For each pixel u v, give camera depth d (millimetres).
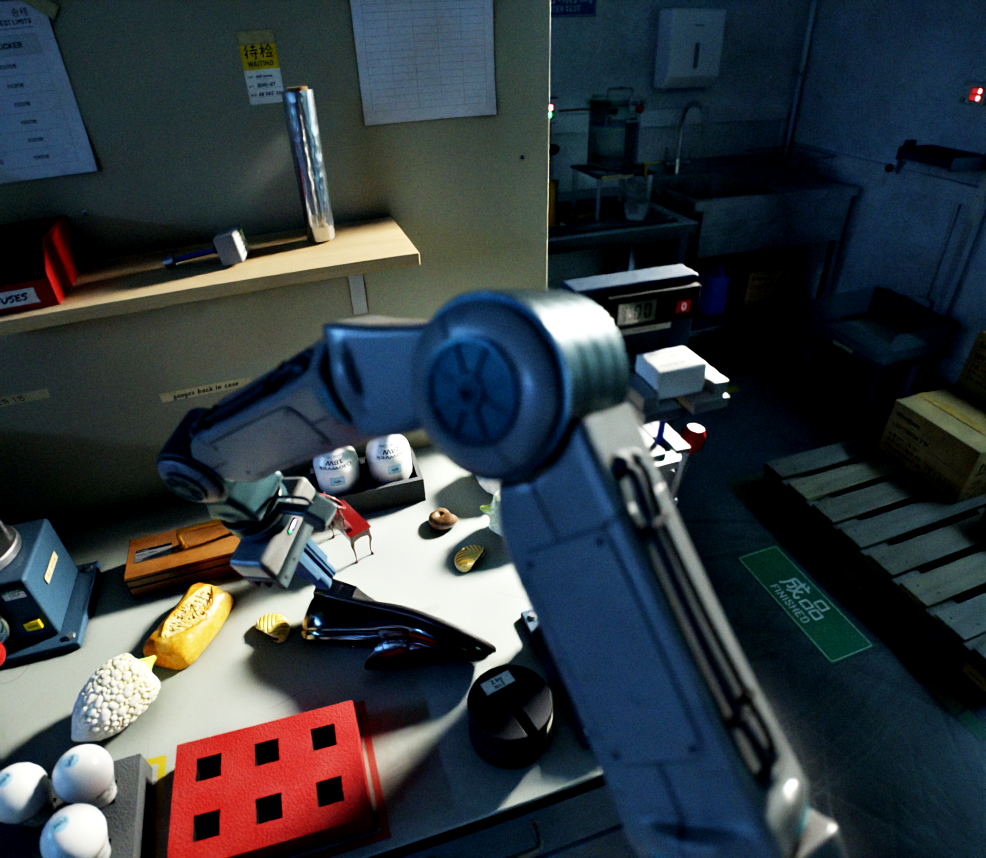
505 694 720
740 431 2647
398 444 1077
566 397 286
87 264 867
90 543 1054
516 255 1096
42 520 905
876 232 2892
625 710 305
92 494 1084
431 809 675
